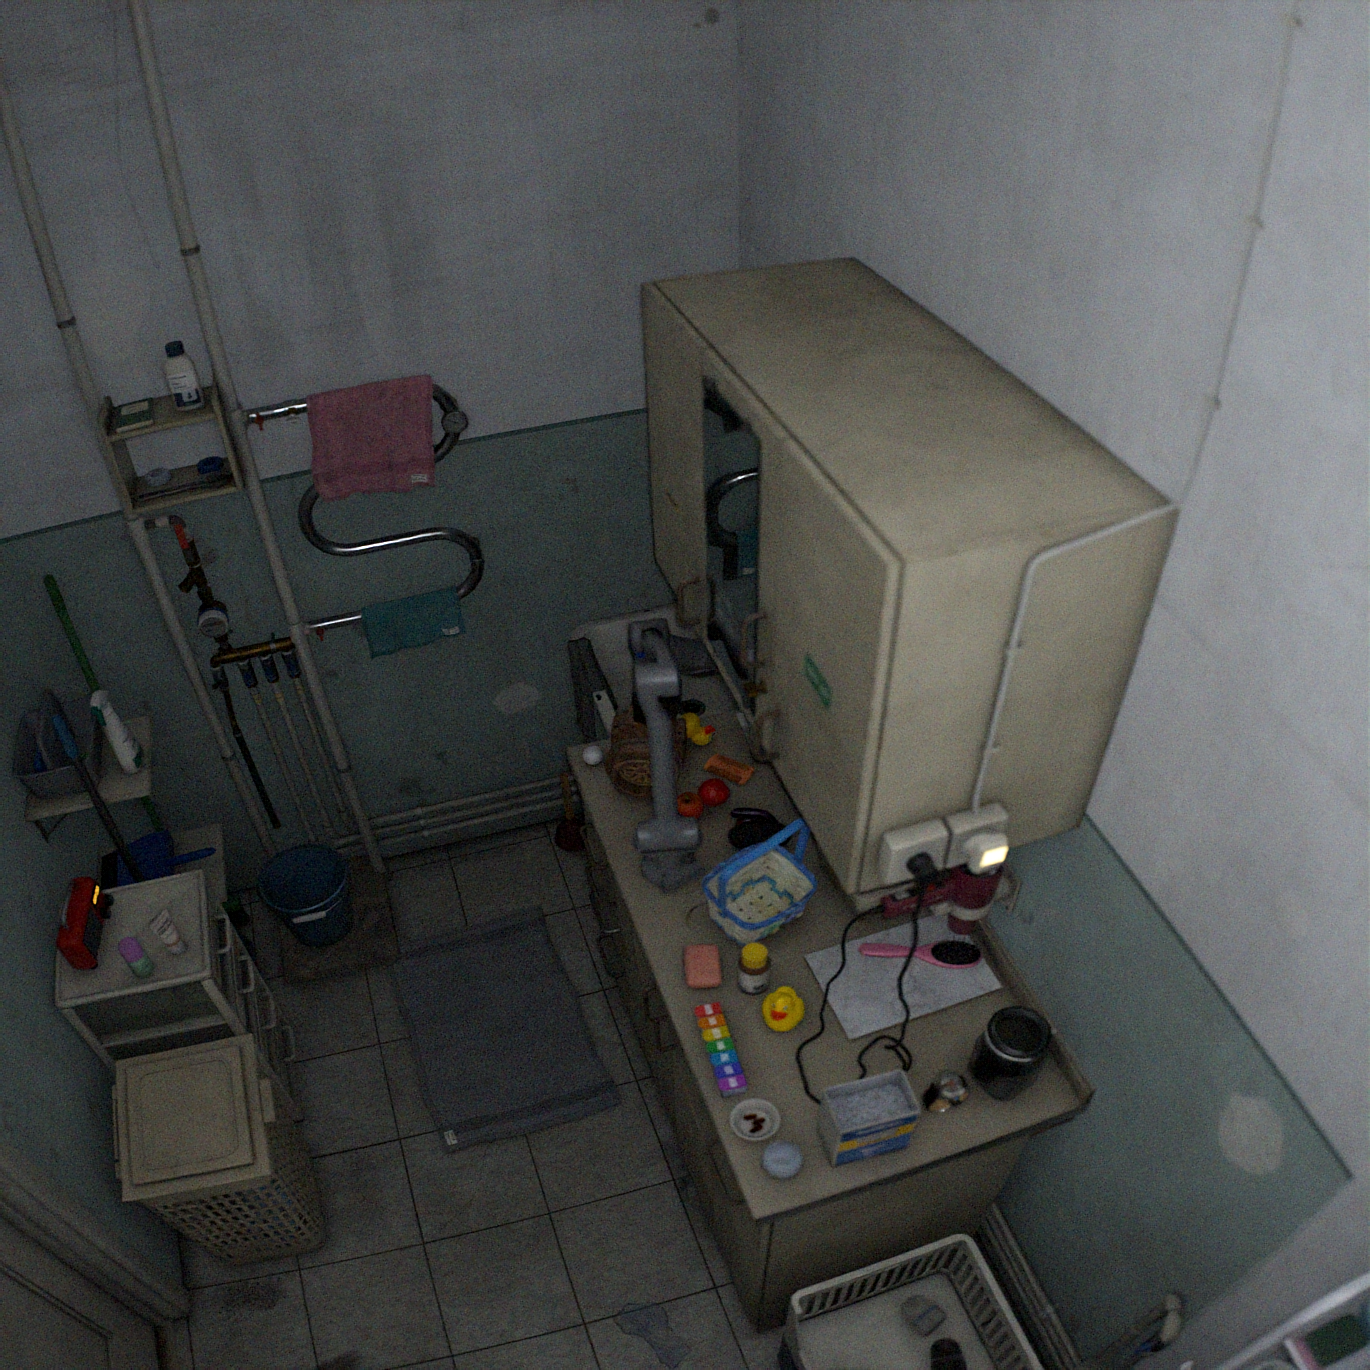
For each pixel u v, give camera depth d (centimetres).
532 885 330.5
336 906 299.9
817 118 187.8
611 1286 238.5
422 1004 298.2
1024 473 132.6
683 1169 261.4
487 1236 248.1
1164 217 114.2
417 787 323.6
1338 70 83.9
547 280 234.9
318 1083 279.8
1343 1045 116.6
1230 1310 146.3
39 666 257.0
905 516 125.6
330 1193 255.8
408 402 234.2
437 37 192.8
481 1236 248.1
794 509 141.7
